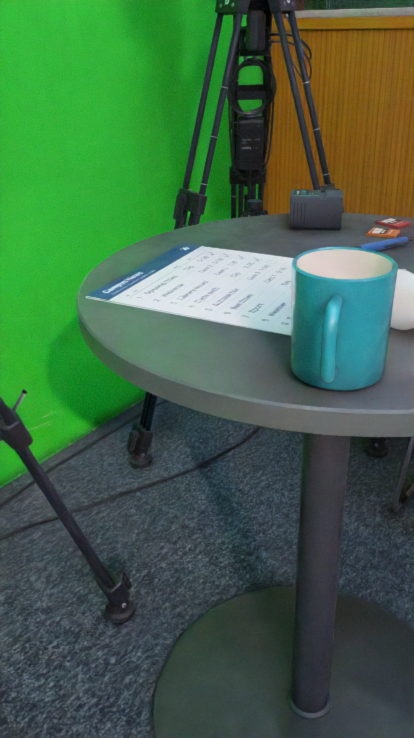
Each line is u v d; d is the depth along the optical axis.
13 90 1.402
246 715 1.088
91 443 1.807
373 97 1.922
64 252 1.628
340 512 0.906
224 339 0.637
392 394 0.538
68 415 1.786
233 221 1.004
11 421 0.938
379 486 1.627
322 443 0.847
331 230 0.950
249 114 1.616
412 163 1.927
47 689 1.154
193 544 1.463
